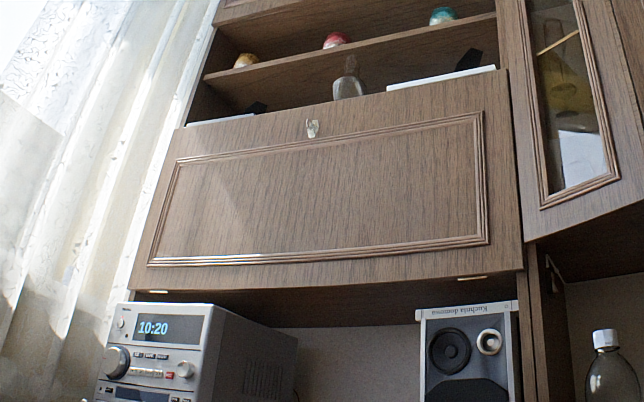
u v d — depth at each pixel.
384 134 1.090
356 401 1.057
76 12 1.072
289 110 1.214
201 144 1.224
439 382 0.804
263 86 1.449
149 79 1.225
